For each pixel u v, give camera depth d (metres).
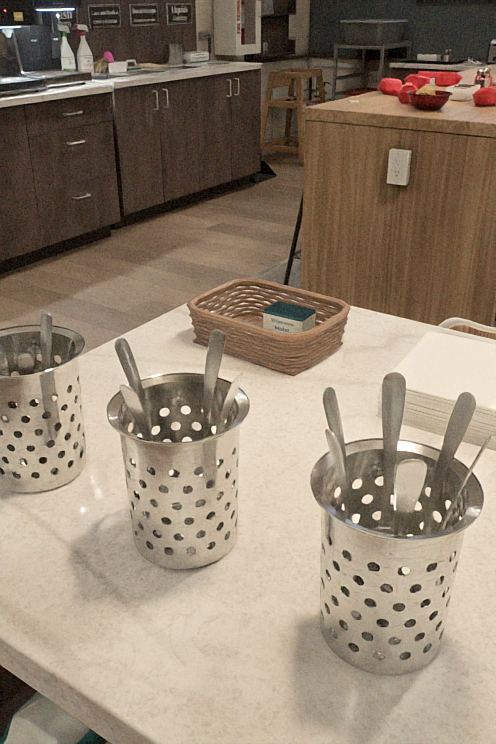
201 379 0.637
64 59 4.296
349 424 0.820
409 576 0.469
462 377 0.819
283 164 6.222
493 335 1.268
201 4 5.379
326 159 2.727
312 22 6.602
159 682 0.514
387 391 0.519
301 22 6.511
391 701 0.499
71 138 3.841
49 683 0.532
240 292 1.079
